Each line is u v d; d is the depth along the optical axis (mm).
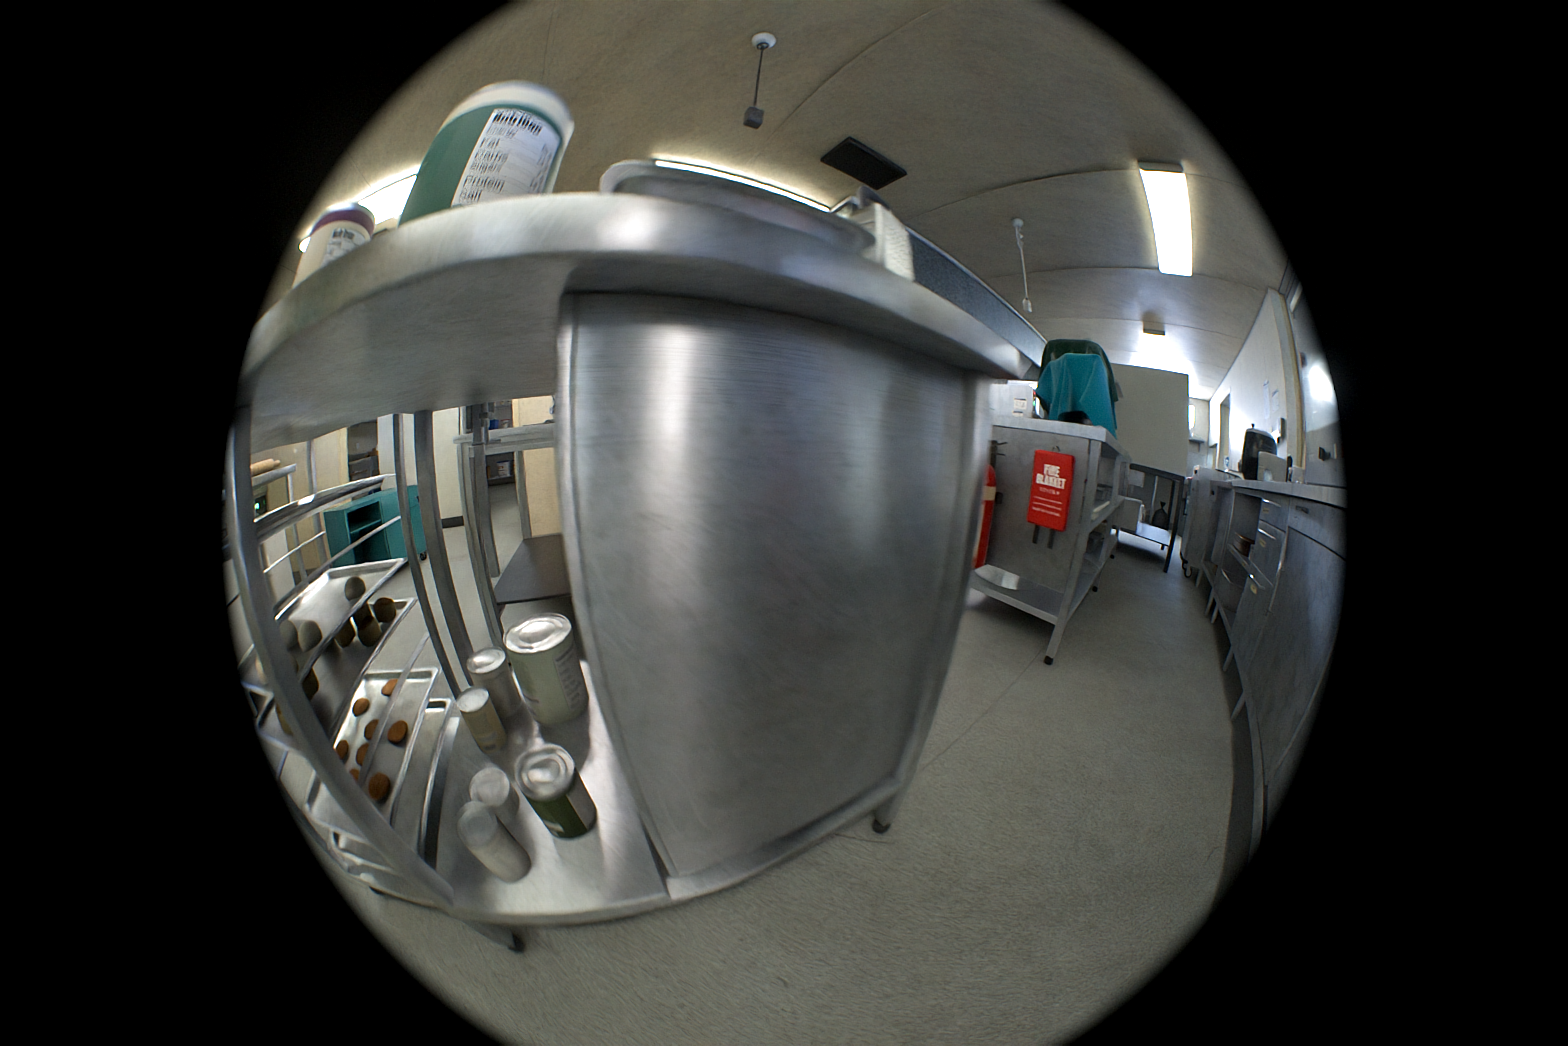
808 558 300
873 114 887
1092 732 706
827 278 193
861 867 502
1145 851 244
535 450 1970
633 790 257
